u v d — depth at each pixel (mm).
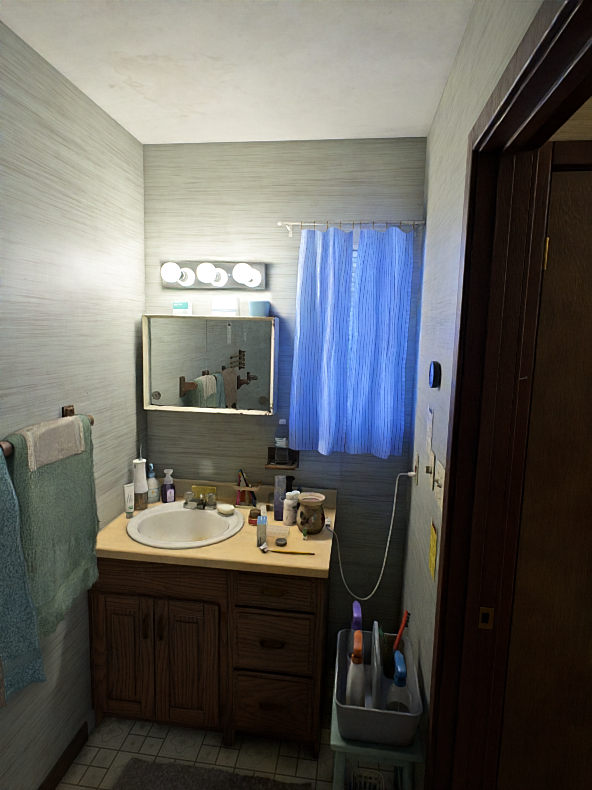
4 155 1305
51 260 1522
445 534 1170
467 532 1155
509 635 1307
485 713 1213
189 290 2168
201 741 1852
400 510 2163
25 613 1292
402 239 1945
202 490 2226
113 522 1974
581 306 1175
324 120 1828
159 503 2199
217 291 2151
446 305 1361
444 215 1458
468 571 1156
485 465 1118
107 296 1870
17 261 1371
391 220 2013
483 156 1046
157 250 2164
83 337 1718
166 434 2270
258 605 1706
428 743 1273
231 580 1724
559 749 1324
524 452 1220
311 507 1884
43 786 1577
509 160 1030
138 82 1578
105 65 1480
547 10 637
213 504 2121
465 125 1204
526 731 1331
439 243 1529
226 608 1741
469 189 1065
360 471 2166
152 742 1842
